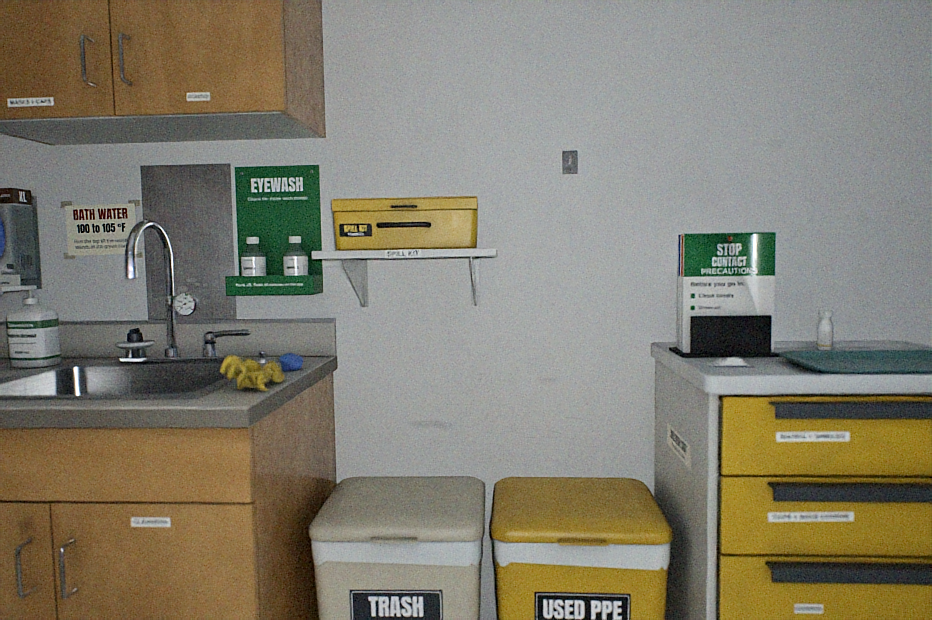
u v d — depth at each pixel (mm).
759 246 1510
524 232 1745
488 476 1801
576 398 1770
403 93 1738
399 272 1774
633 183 1718
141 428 1227
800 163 1689
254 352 1796
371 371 1799
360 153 1757
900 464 1204
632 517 1417
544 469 1790
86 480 1241
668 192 1715
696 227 1717
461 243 1506
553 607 1400
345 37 1737
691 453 1358
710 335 1515
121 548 1247
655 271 1732
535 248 1747
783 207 1699
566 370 1766
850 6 1653
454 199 1496
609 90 1705
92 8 1441
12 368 1661
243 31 1424
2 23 1456
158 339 1810
